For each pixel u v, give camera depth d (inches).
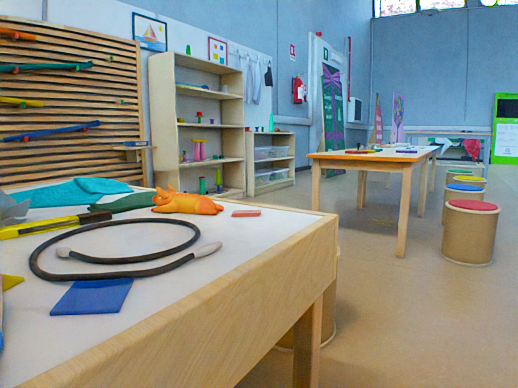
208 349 10.99
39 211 23.45
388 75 361.12
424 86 341.55
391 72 358.63
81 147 79.59
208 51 120.10
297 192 142.77
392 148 105.44
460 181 102.22
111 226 19.58
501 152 296.66
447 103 331.44
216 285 11.55
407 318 42.77
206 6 134.04
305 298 18.32
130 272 11.97
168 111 94.54
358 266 61.07
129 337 8.34
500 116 291.70
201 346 10.65
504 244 70.89
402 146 124.11
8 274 12.07
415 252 67.92
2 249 14.93
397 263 62.18
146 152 101.38
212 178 128.29
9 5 61.06
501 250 67.10
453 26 313.09
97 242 16.51
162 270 12.70
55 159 74.02
